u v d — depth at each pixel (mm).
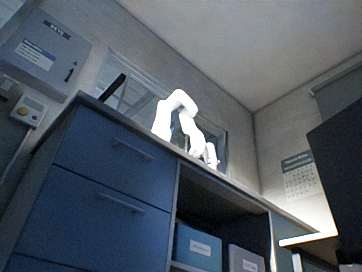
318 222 2002
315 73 2636
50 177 773
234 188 1359
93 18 1958
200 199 1489
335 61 2514
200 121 2462
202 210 1603
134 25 2271
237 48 2489
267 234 1440
